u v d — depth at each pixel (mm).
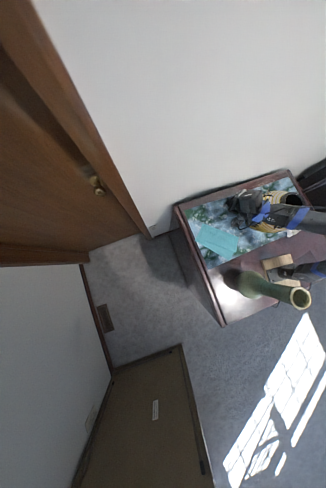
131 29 127
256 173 653
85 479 552
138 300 1266
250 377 1144
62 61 129
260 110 285
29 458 463
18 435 462
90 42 126
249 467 1015
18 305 639
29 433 492
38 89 140
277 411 1092
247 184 649
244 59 184
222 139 339
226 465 1019
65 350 795
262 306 548
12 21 96
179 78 183
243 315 542
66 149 312
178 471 497
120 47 137
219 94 224
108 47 134
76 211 587
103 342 1169
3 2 88
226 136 333
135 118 217
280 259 570
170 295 1276
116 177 326
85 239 971
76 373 802
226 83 209
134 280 1299
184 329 1221
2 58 161
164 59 158
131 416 751
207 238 591
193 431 601
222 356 1178
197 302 1265
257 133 360
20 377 538
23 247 677
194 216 616
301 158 660
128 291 1281
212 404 1105
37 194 408
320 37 184
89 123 189
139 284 1293
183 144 313
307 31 173
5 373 498
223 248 589
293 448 1038
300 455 1028
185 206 626
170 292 1281
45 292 815
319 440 1048
